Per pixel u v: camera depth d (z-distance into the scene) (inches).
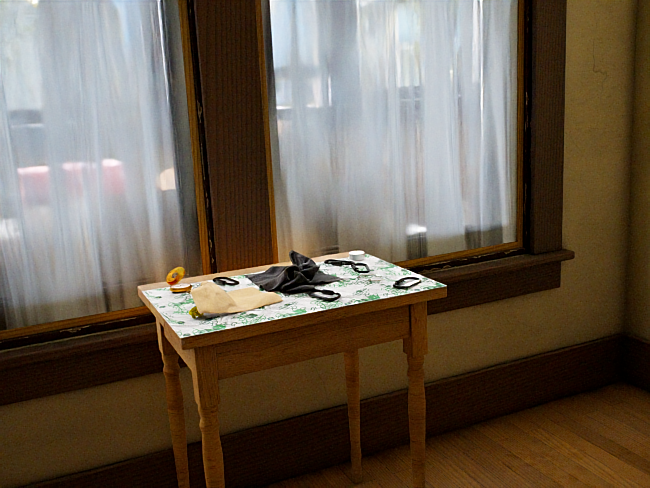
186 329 50.66
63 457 65.95
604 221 89.53
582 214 87.75
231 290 59.83
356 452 73.62
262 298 55.79
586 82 84.35
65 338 64.56
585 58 83.65
